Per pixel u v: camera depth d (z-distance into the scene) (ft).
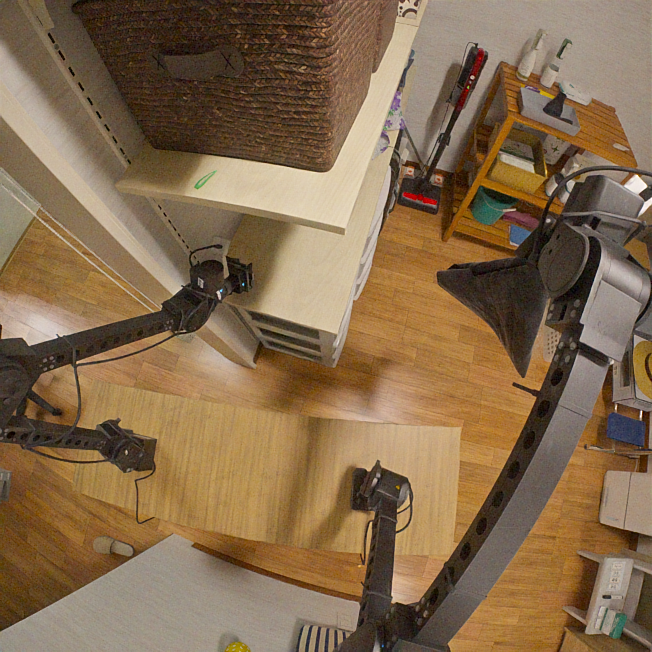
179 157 1.492
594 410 4.966
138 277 2.186
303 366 5.260
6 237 5.784
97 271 5.880
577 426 0.622
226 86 1.051
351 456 2.496
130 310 5.574
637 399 4.041
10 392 0.955
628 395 4.207
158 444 2.487
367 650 0.675
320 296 2.886
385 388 5.146
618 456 4.641
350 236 3.113
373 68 1.745
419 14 2.284
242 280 2.470
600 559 3.533
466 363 5.294
